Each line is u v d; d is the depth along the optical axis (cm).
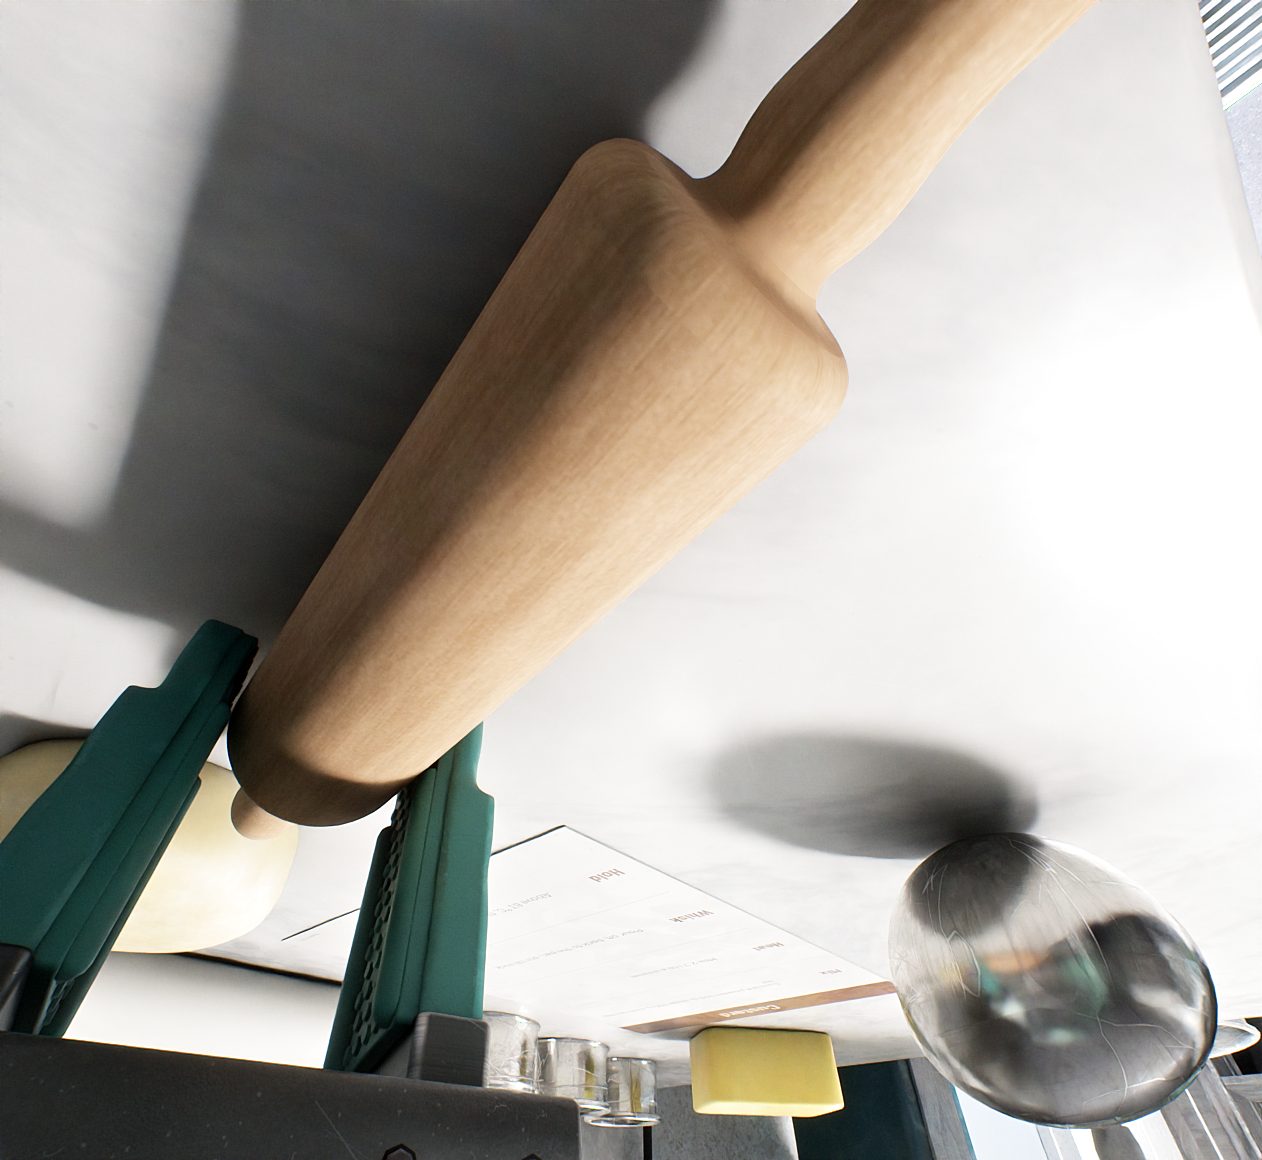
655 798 20.9
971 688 16.3
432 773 13.1
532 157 8.2
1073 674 15.8
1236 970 33.9
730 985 37.3
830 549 13.0
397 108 7.9
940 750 18.5
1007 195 8.5
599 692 16.7
